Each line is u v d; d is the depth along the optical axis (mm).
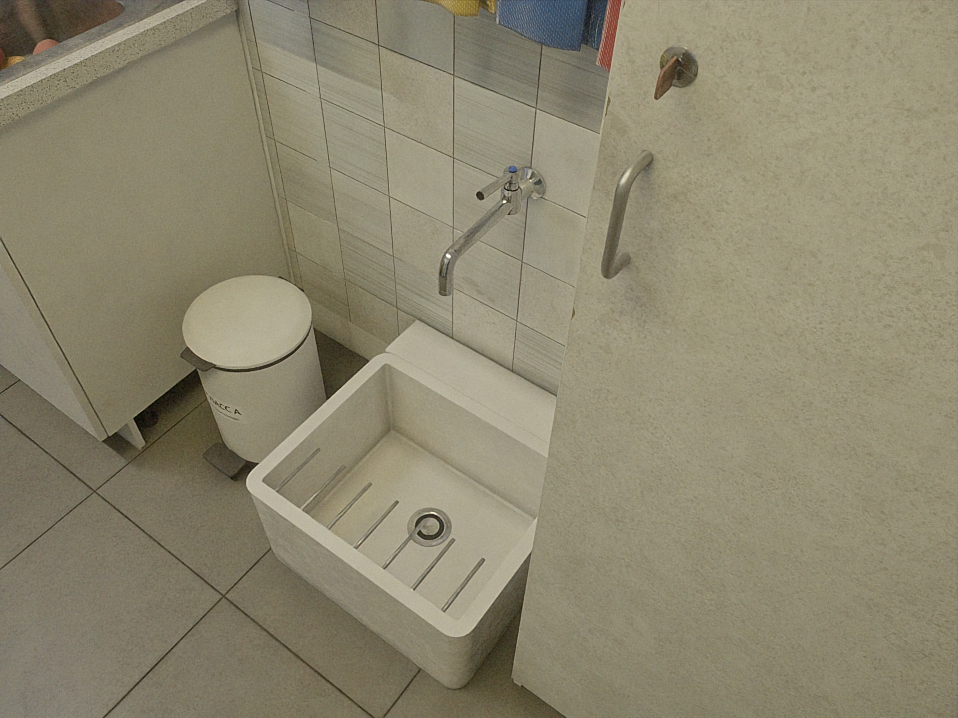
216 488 1747
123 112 1374
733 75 502
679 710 1103
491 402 1588
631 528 893
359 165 1532
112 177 1416
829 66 464
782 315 592
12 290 1376
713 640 935
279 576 1616
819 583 756
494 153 1300
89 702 1450
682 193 579
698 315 641
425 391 1628
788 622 824
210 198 1632
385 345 1901
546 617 1179
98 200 1415
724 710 1025
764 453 693
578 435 844
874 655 773
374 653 1518
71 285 1450
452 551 1627
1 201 1267
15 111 1209
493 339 1619
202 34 1434
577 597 1078
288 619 1558
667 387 715
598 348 739
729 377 662
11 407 1880
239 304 1571
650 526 868
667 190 585
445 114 1312
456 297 1607
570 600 1096
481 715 1449
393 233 1601
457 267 1544
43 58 1253
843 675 824
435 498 1707
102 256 1477
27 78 1220
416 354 1667
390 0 1234
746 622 871
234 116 1584
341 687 1476
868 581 714
